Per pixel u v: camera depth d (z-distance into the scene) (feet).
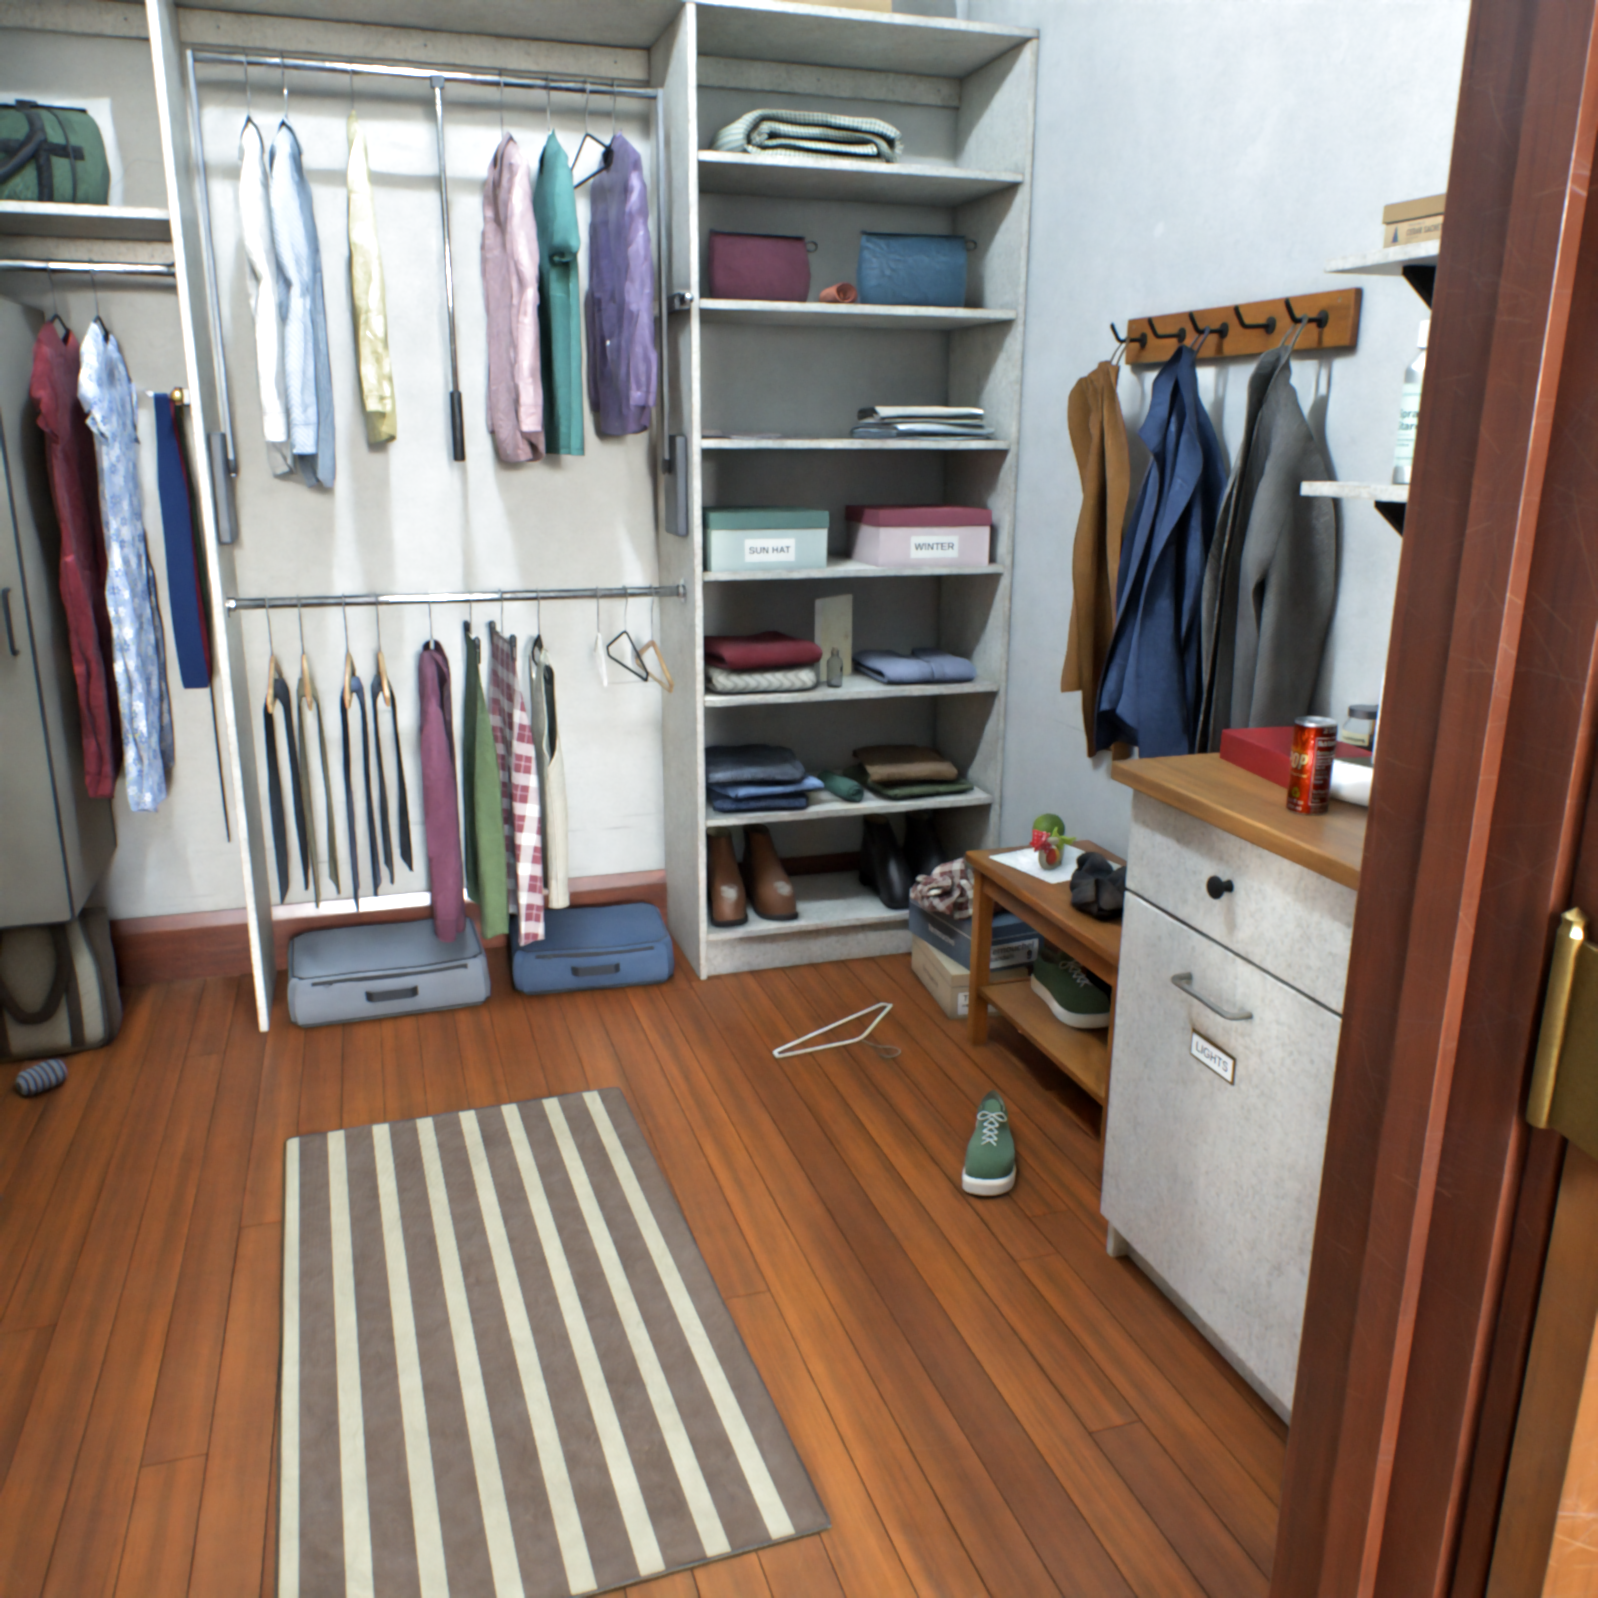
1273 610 7.160
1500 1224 2.257
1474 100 2.120
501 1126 8.680
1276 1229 5.814
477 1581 5.248
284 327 8.511
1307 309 7.276
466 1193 7.922
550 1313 6.846
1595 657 1.996
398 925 11.100
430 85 9.014
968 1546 5.445
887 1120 8.817
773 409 11.320
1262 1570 5.338
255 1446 5.958
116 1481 5.755
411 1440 5.977
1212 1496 5.709
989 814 11.571
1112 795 9.730
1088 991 9.095
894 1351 6.598
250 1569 5.315
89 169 8.717
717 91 10.536
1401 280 6.701
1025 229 10.236
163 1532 5.490
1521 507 2.049
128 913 10.790
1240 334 7.837
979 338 11.061
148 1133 8.598
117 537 8.653
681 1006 10.546
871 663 11.296
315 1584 5.229
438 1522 5.532
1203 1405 6.245
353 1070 9.461
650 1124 8.747
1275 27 7.444
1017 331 10.430
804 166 9.637
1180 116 8.336
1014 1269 7.253
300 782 10.321
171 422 8.905
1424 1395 2.446
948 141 11.185
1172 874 6.376
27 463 8.625
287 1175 8.100
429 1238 7.475
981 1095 9.158
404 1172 8.138
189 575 9.176
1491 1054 2.235
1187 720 8.318
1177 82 8.339
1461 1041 2.296
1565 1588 2.214
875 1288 7.099
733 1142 8.531
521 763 9.771
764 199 10.856
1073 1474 5.825
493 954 11.573
